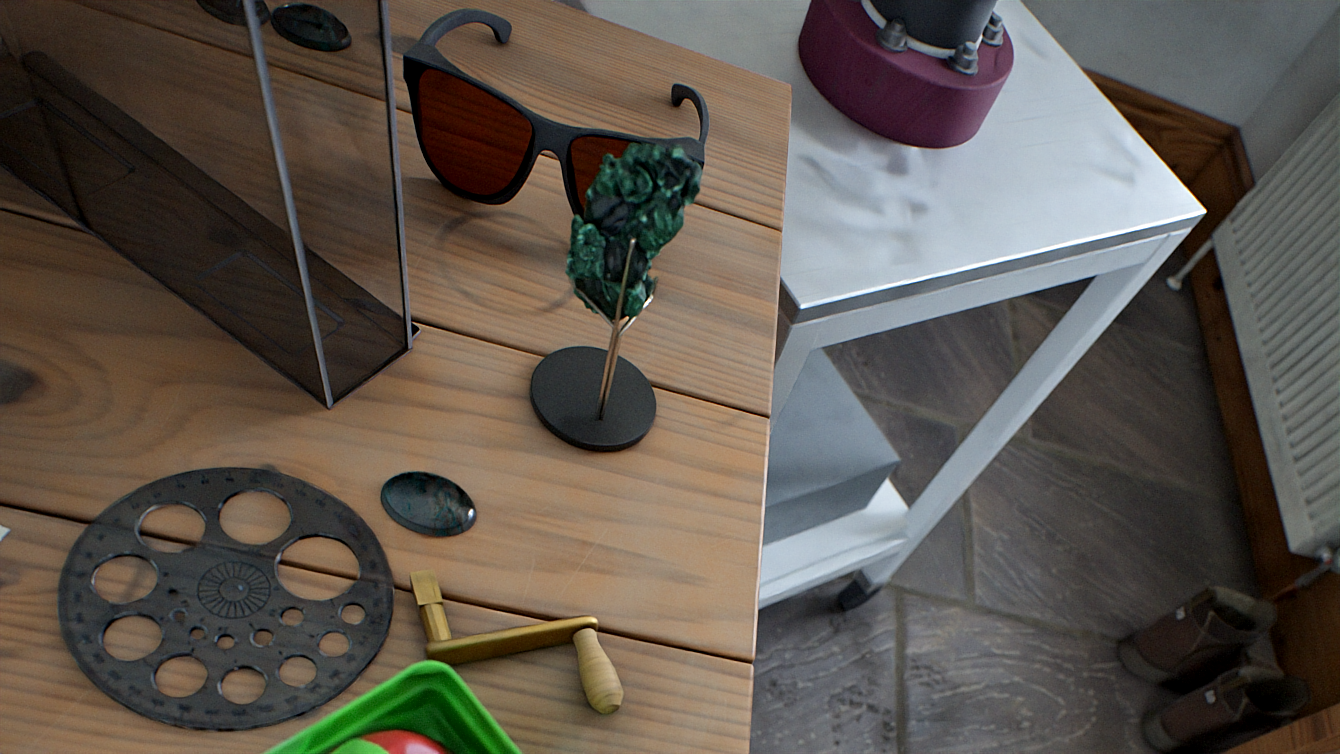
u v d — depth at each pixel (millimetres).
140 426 320
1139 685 1424
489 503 346
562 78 462
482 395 366
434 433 353
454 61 445
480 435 358
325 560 318
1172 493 1639
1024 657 1383
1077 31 1768
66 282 336
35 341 322
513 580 335
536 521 349
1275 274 1583
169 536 308
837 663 1284
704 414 395
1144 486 1625
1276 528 1581
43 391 315
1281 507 1466
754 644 353
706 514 373
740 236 450
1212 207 1914
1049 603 1442
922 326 1638
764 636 1268
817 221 576
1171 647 1346
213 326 345
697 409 395
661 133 466
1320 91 1693
